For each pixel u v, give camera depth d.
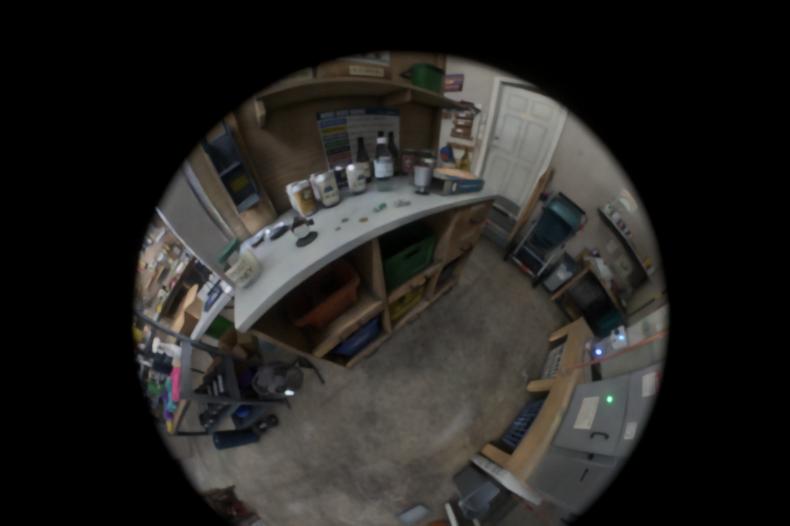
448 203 0.394
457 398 0.935
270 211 0.358
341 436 0.808
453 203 0.408
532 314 1.222
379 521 0.450
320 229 0.323
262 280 0.254
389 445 0.795
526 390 0.913
